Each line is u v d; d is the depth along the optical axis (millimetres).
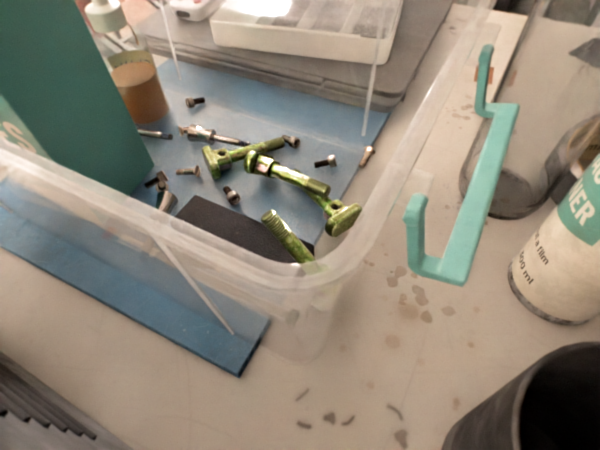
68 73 220
